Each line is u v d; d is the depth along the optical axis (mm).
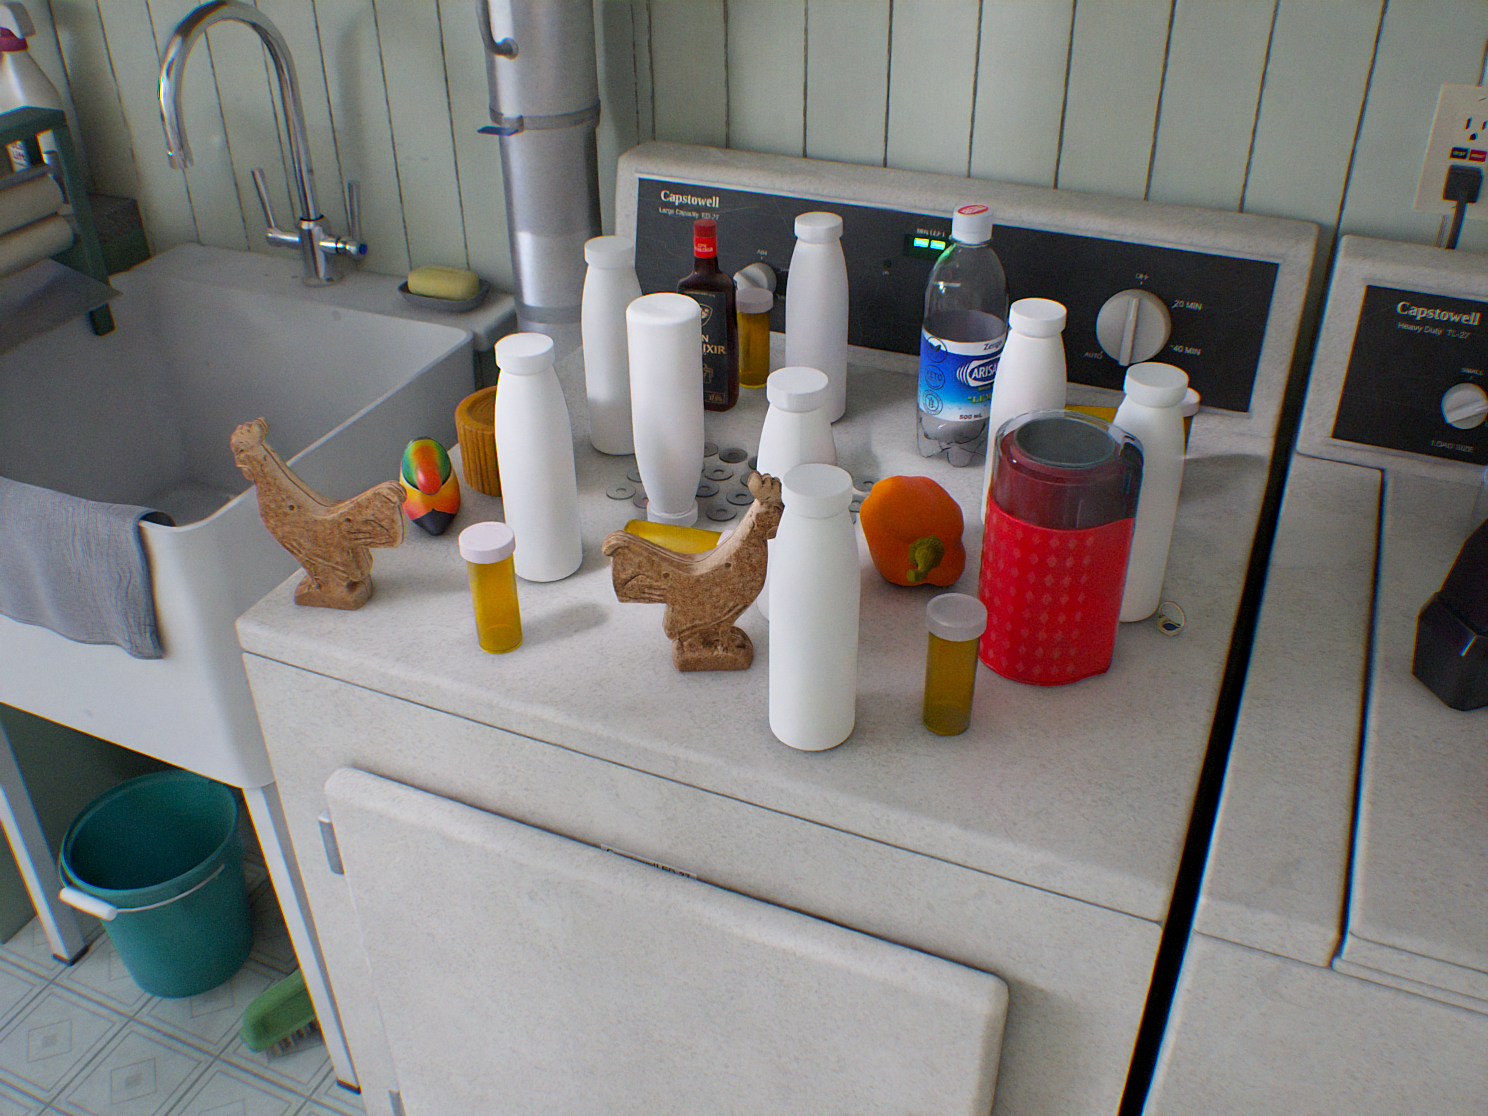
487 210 1637
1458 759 843
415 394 1490
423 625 1002
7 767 1695
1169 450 918
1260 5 1185
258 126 1714
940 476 1176
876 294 1331
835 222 1169
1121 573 895
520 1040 1085
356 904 1081
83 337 1725
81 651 1406
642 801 925
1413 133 1186
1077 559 874
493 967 1045
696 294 1222
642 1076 1039
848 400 1299
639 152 1405
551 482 999
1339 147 1218
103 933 1936
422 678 954
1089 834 814
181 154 1453
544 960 1012
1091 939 821
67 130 1602
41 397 1681
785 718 871
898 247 1307
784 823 879
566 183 1416
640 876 933
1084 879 796
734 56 1411
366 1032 1257
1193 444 1219
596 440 1212
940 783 854
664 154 1398
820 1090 954
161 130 1784
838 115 1398
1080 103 1293
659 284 1422
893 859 855
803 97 1404
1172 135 1273
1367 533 1091
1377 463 1180
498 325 1613
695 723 906
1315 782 848
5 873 1894
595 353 1161
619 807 939
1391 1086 784
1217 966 791
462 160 1614
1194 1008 816
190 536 1229
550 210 1427
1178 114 1261
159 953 1774
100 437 1776
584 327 1159
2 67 1721
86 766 1997
